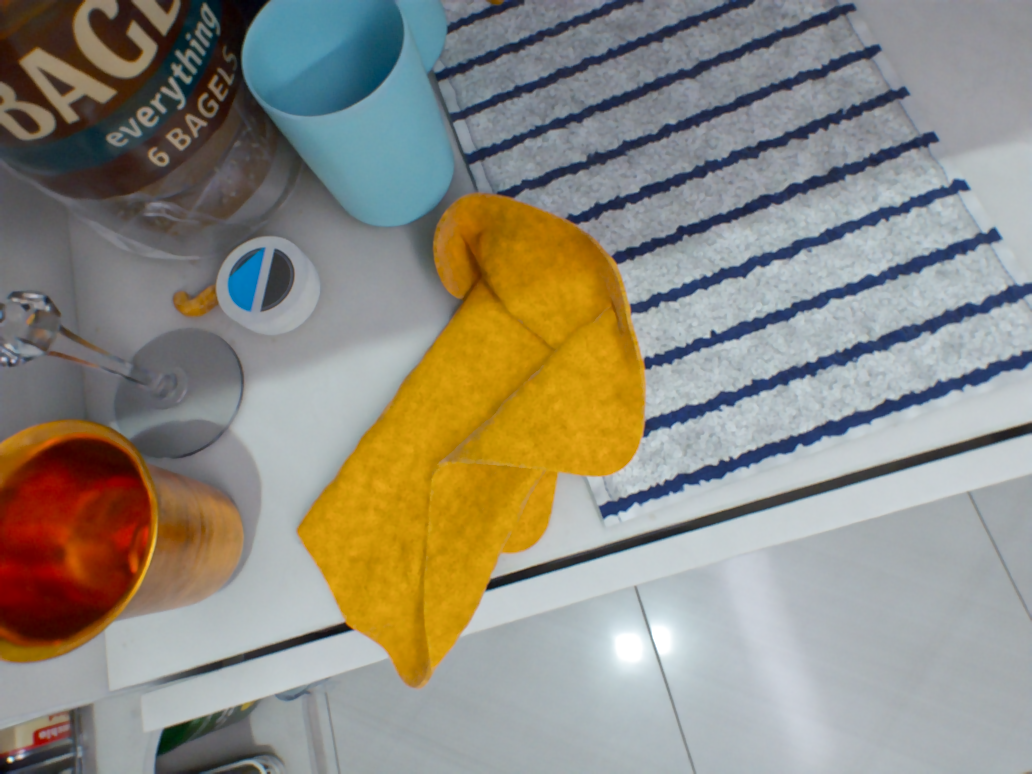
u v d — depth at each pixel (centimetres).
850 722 113.5
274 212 38.2
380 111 27.5
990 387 30.1
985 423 30.1
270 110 27.2
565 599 36.9
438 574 30.5
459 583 30.1
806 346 31.6
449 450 32.5
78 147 29.7
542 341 33.0
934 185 32.8
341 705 125.3
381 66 33.4
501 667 123.2
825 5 36.3
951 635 114.9
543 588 37.2
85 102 28.7
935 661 114.2
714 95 35.8
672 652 120.0
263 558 33.0
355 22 30.8
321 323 35.9
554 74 37.5
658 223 34.3
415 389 32.9
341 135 27.7
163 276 38.1
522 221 32.3
